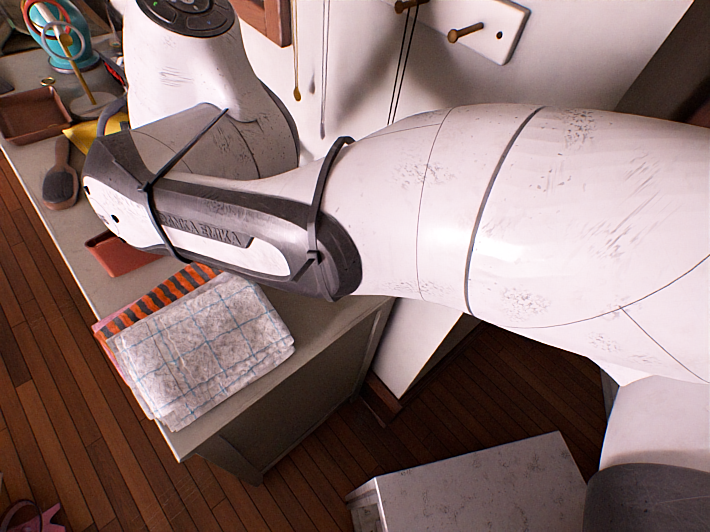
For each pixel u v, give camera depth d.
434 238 0.162
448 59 0.440
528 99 0.394
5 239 1.695
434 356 0.950
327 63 0.607
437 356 1.031
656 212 0.118
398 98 0.484
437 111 0.189
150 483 1.213
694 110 1.444
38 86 0.965
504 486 0.667
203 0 0.273
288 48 0.667
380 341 1.042
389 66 0.513
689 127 0.132
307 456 1.299
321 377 0.840
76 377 1.381
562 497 0.665
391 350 1.016
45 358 1.410
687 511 0.119
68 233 0.711
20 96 0.898
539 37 0.356
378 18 0.486
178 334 0.552
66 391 1.350
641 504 0.130
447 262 0.164
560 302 0.139
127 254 0.643
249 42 0.756
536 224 0.136
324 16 0.558
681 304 0.117
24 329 1.466
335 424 1.368
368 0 0.483
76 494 1.179
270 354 0.592
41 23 0.907
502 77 0.403
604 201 0.125
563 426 1.438
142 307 0.598
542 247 0.135
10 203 1.815
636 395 0.170
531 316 0.152
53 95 0.932
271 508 1.204
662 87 0.458
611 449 0.164
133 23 0.264
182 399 0.529
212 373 0.552
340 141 0.195
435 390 1.473
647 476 0.134
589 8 0.316
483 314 0.175
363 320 0.669
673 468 0.130
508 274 0.147
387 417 1.295
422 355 0.889
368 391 1.307
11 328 1.464
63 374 1.383
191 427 0.538
